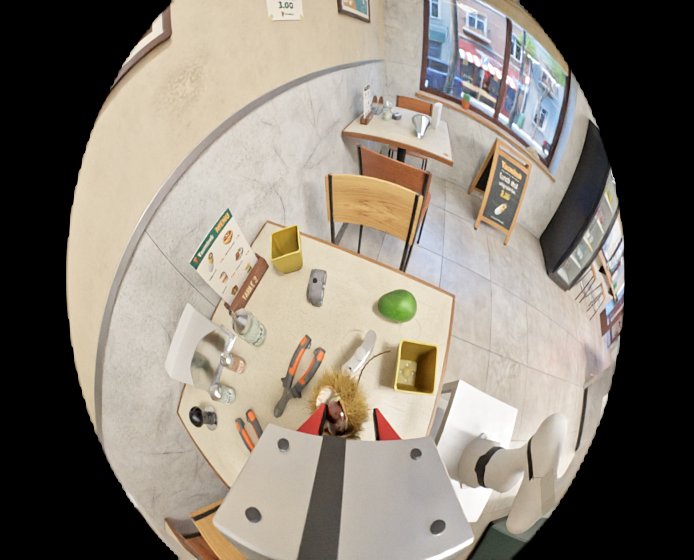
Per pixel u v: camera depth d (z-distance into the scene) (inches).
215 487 18.76
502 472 6.75
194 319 12.07
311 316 18.23
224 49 7.88
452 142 60.53
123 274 6.09
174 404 12.79
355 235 61.39
